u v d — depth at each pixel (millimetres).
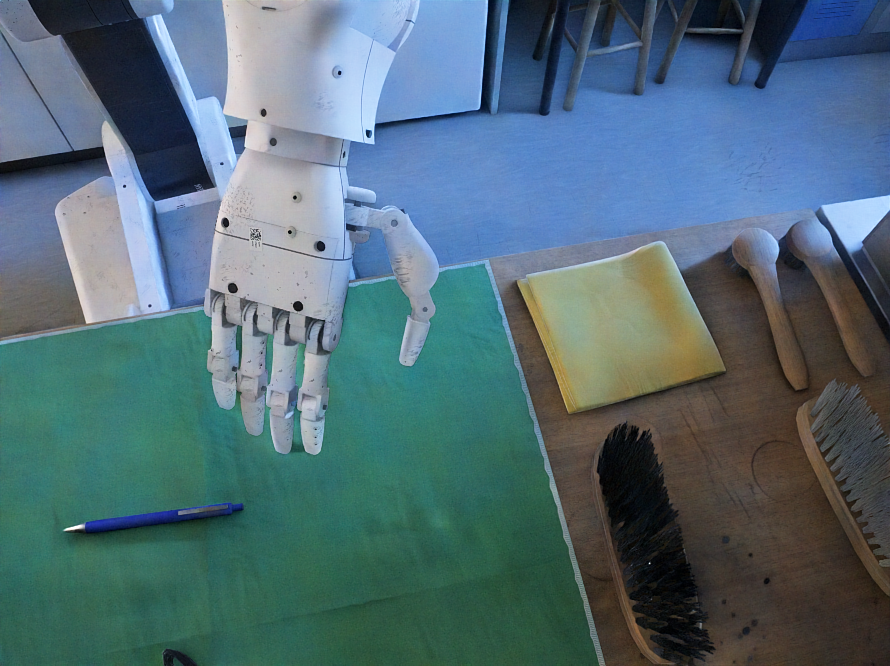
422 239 374
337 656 481
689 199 1830
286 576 507
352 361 596
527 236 1760
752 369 599
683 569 472
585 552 520
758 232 627
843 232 675
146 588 501
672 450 561
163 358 595
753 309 629
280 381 392
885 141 1953
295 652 482
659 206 1816
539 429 567
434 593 503
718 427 572
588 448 561
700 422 574
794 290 640
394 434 563
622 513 500
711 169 1884
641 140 1932
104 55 923
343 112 329
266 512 530
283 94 314
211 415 568
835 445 532
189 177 1181
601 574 513
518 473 549
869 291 643
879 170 1896
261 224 359
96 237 1275
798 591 507
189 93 1110
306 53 306
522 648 486
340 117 329
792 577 512
